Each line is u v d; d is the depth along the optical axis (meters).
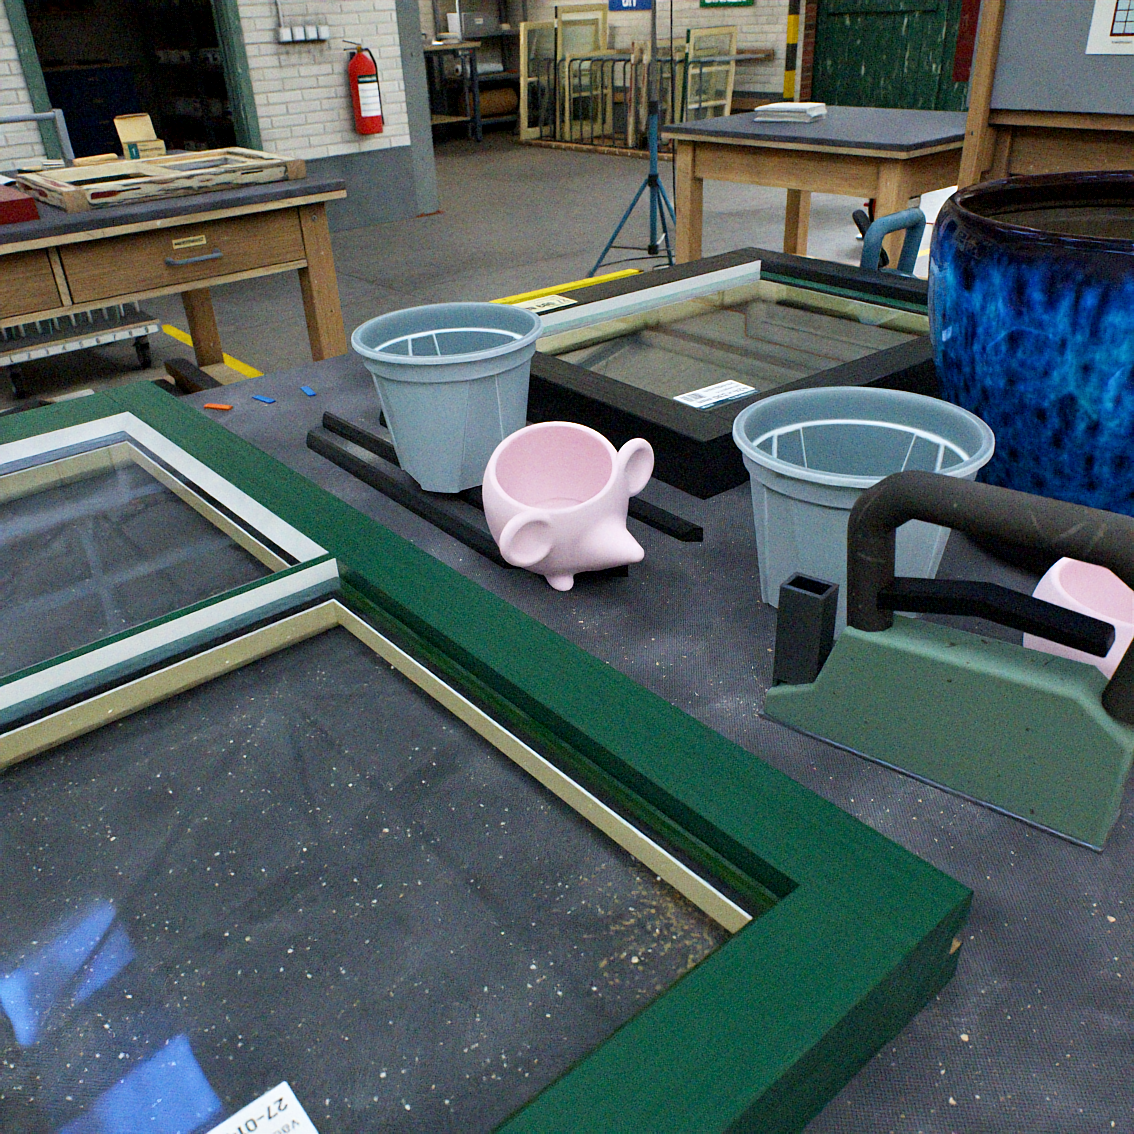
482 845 0.480
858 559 0.479
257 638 0.605
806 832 0.409
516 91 10.920
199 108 7.940
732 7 8.446
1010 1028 0.384
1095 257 0.532
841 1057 0.351
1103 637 0.425
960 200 0.650
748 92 8.613
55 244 2.036
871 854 0.397
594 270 4.372
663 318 1.111
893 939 0.361
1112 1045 0.376
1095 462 0.593
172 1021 0.404
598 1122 0.308
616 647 0.620
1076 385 0.568
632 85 8.482
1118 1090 0.360
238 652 0.600
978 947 0.416
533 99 10.754
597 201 6.803
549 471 0.716
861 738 0.518
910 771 0.506
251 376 3.864
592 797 0.465
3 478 0.801
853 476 0.541
